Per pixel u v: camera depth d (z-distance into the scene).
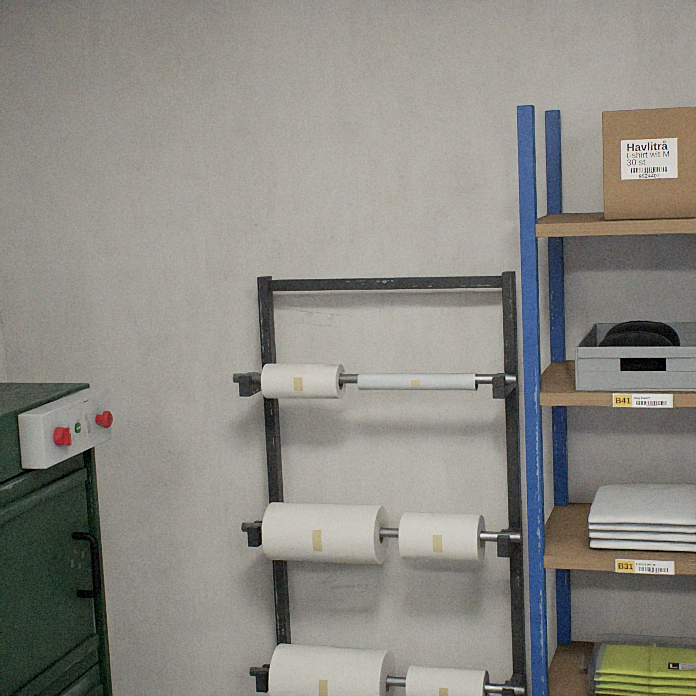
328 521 3.362
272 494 3.610
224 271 3.681
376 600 3.700
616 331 3.200
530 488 3.015
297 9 3.513
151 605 3.901
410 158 3.488
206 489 3.796
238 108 3.599
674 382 2.919
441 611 3.651
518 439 3.410
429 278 3.408
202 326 3.724
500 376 3.221
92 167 3.746
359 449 3.648
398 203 3.515
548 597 3.560
